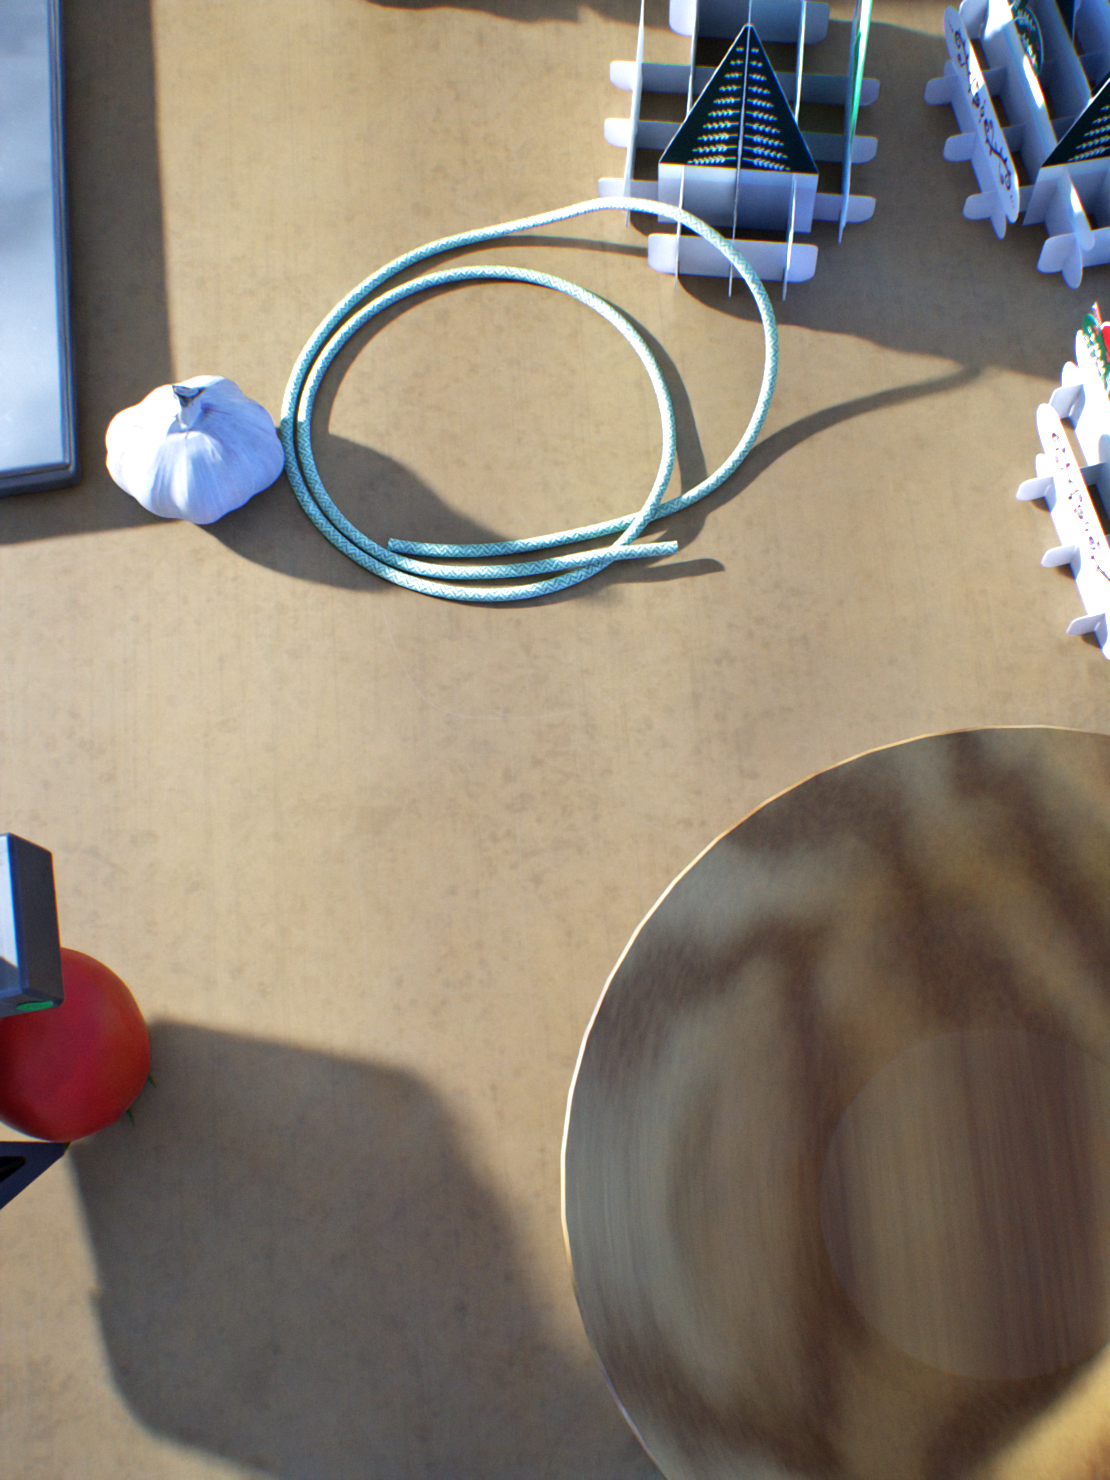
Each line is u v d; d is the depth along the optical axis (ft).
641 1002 2.152
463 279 2.677
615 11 2.797
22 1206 2.342
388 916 2.433
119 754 2.499
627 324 2.635
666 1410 2.030
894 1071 2.345
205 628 2.544
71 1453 2.259
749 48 2.327
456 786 2.477
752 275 2.519
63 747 2.503
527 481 2.590
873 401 2.612
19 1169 2.194
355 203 2.715
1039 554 2.546
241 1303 2.305
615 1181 2.117
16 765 2.498
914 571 2.543
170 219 2.717
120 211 2.723
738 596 2.539
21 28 2.727
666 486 2.560
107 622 2.549
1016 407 2.605
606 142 2.734
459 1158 2.348
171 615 2.550
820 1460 2.111
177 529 2.584
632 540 2.542
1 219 2.637
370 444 2.611
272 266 2.691
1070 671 2.500
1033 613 2.523
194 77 2.783
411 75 2.774
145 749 2.500
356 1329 2.294
